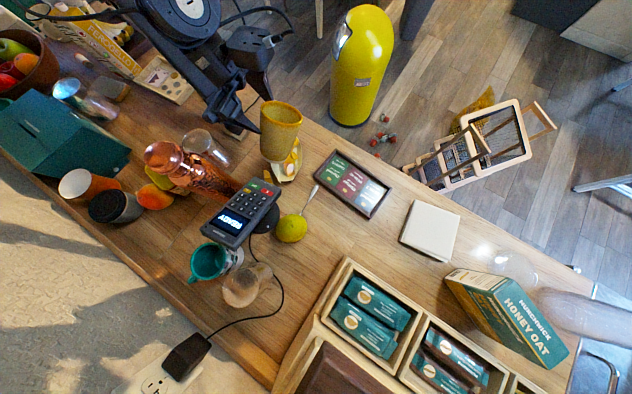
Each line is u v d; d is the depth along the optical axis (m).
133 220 0.538
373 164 0.575
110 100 0.650
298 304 0.476
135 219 0.538
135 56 0.690
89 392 0.232
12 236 0.346
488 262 0.497
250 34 0.235
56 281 0.323
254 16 2.016
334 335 0.364
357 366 0.154
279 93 1.743
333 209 0.539
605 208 1.425
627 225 1.390
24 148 0.458
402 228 0.523
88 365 0.253
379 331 0.361
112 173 0.574
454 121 1.587
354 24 0.973
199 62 0.256
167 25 0.184
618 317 0.477
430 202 0.542
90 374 0.246
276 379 0.364
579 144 1.569
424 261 0.499
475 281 0.400
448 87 1.739
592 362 0.453
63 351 0.250
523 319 0.332
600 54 1.822
